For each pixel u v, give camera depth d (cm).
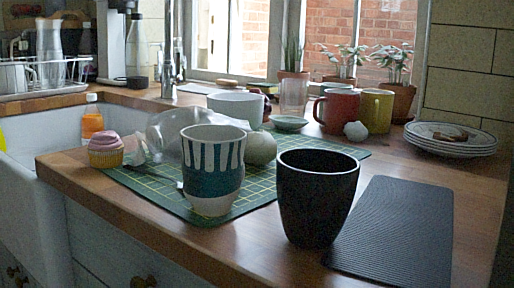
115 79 151.1
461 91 82.1
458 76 82.0
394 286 33.6
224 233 43.9
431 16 83.5
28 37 147.2
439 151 69.4
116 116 138.8
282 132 86.9
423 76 87.5
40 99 123.3
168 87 124.5
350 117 84.9
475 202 51.5
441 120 86.4
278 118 94.5
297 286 34.4
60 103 129.1
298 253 39.9
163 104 119.3
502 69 75.2
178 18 165.8
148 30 159.8
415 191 55.1
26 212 71.8
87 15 163.9
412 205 50.4
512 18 71.8
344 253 39.2
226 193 45.4
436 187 56.5
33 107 121.9
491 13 74.5
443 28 82.2
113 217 51.6
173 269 50.1
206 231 44.2
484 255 38.0
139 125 130.4
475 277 34.3
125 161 65.7
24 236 75.8
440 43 83.4
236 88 151.1
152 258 52.9
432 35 84.2
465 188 56.7
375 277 34.9
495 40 75.1
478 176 61.8
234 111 81.8
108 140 61.4
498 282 82.2
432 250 39.1
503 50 74.3
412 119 98.9
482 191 55.4
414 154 73.9
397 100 97.7
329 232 38.4
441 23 82.4
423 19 104.5
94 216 62.2
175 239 43.2
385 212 48.5
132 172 60.8
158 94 134.0
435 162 69.1
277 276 35.9
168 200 51.3
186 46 170.9
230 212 48.4
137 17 139.2
